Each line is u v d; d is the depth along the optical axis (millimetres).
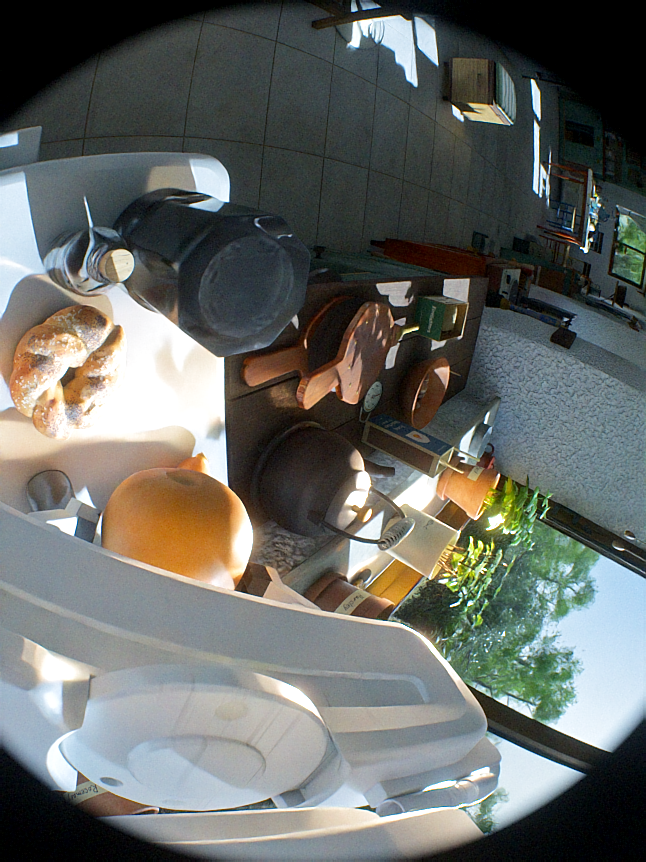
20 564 74
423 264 1656
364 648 119
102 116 683
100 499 309
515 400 1115
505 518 813
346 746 68
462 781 74
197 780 59
